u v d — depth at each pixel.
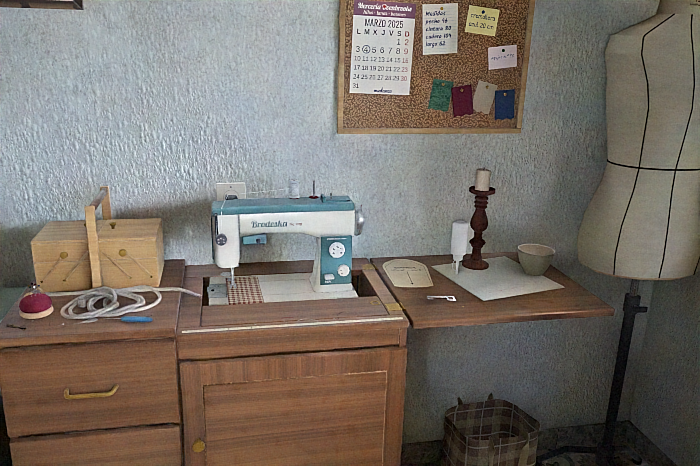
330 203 1.535
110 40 1.557
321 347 1.424
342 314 1.460
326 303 1.518
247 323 1.403
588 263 1.780
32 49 1.529
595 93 1.857
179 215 1.722
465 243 1.684
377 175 1.800
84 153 1.625
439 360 2.030
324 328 1.400
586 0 1.767
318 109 1.710
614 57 1.617
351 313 1.467
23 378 1.290
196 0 1.568
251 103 1.670
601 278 2.058
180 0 1.561
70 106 1.584
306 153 1.740
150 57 1.587
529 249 1.780
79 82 1.572
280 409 1.425
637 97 1.590
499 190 1.890
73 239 1.469
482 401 2.112
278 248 1.807
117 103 1.604
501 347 2.062
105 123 1.613
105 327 1.320
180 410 1.401
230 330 1.366
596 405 2.216
